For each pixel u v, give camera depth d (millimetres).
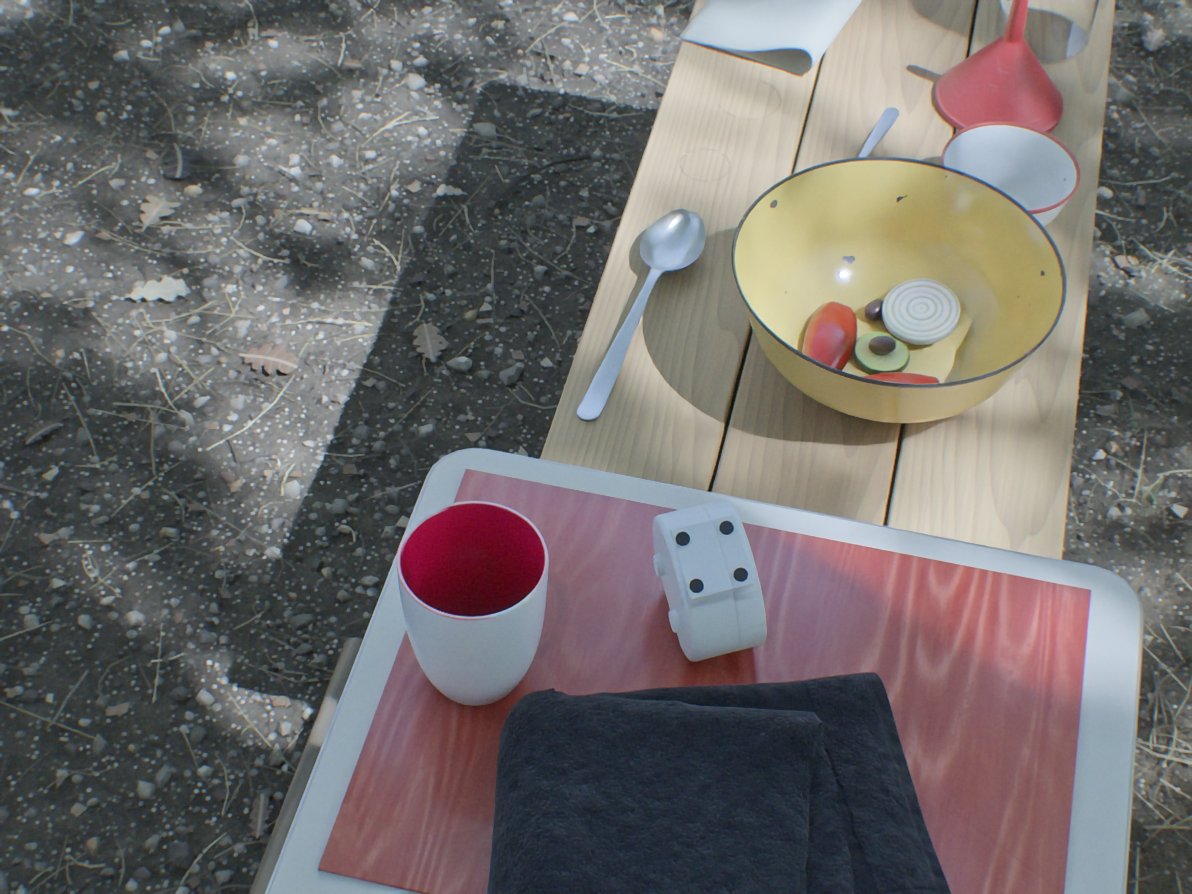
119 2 2737
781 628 1185
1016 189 1695
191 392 2247
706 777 1075
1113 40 2742
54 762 1914
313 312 2340
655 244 1638
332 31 2705
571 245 2430
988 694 1156
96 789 1895
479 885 1064
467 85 2629
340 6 2744
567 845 1039
